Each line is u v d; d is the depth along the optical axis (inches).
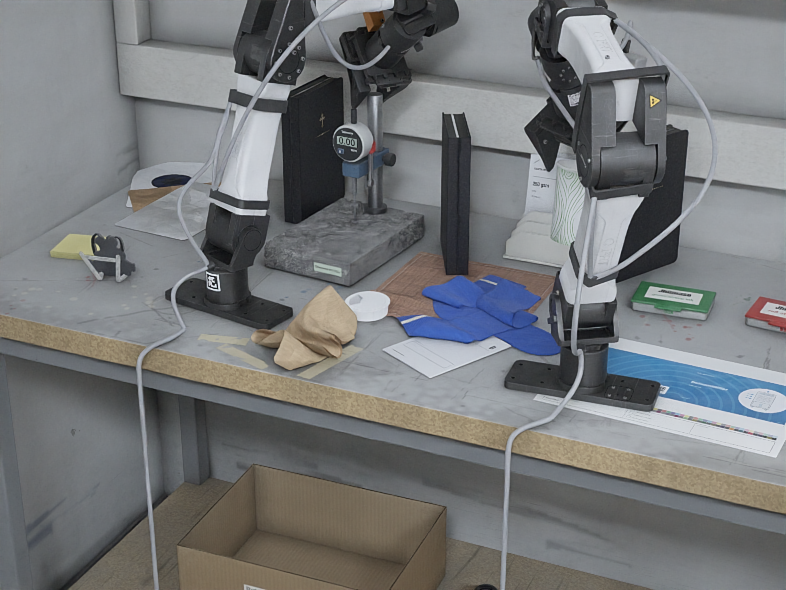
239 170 81.93
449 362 78.74
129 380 84.11
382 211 94.27
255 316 83.21
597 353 74.14
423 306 85.20
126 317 84.08
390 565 105.82
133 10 104.28
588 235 66.55
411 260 91.52
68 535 111.87
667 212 89.15
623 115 67.25
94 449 113.12
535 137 78.74
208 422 119.28
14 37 95.51
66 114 102.20
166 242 94.24
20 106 97.34
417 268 90.28
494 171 99.53
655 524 105.20
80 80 103.02
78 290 87.47
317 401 77.30
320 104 95.81
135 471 119.39
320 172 97.65
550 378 76.41
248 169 81.86
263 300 85.17
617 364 78.74
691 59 90.81
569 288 72.85
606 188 66.82
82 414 110.71
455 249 88.45
